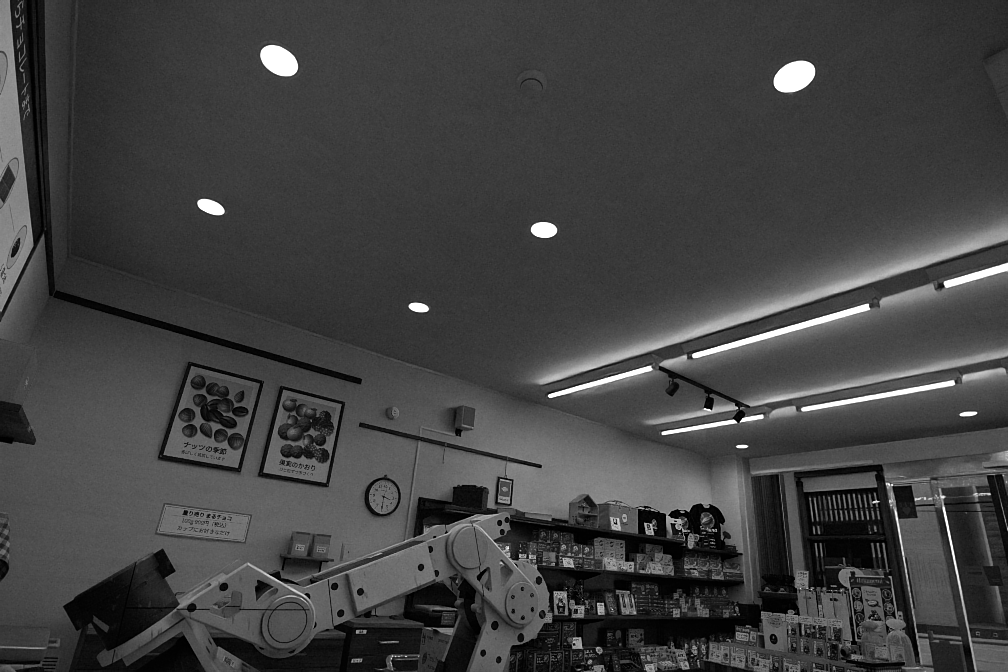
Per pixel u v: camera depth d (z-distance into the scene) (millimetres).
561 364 4196
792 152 1977
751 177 2120
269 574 480
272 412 3655
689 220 2409
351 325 3806
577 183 2241
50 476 2816
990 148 1861
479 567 547
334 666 3005
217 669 418
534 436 5094
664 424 5537
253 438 3532
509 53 1692
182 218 2700
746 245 2548
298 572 3480
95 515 2896
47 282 2839
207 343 3509
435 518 4191
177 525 3124
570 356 4028
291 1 1575
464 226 2590
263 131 2091
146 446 3139
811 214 2296
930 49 1541
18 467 2741
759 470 6626
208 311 3566
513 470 4827
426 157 2165
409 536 4036
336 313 3636
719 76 1705
